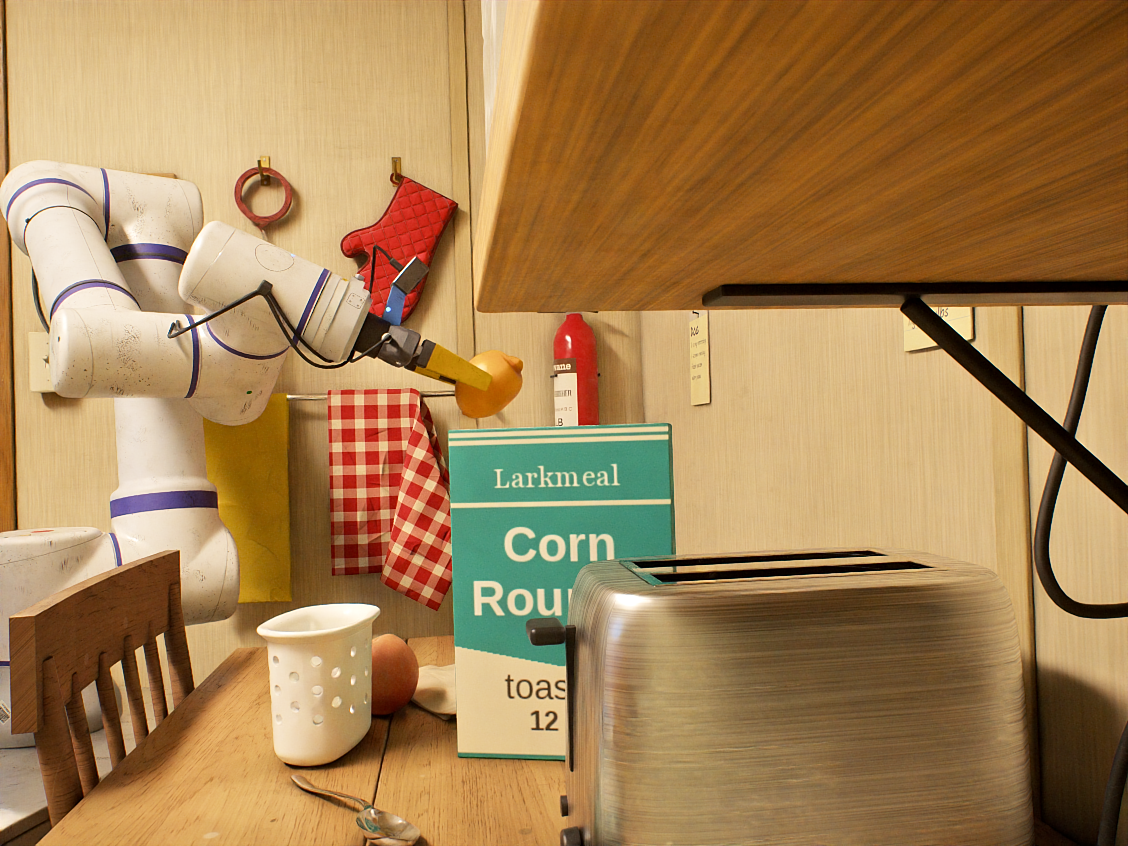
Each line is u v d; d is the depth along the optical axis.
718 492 1.342
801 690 0.466
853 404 0.888
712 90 0.125
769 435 1.122
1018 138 0.151
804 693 0.466
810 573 0.542
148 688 1.456
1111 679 0.550
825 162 0.161
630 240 0.220
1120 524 0.539
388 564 1.642
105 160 1.708
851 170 0.166
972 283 0.301
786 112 0.135
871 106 0.134
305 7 1.763
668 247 0.230
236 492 1.671
